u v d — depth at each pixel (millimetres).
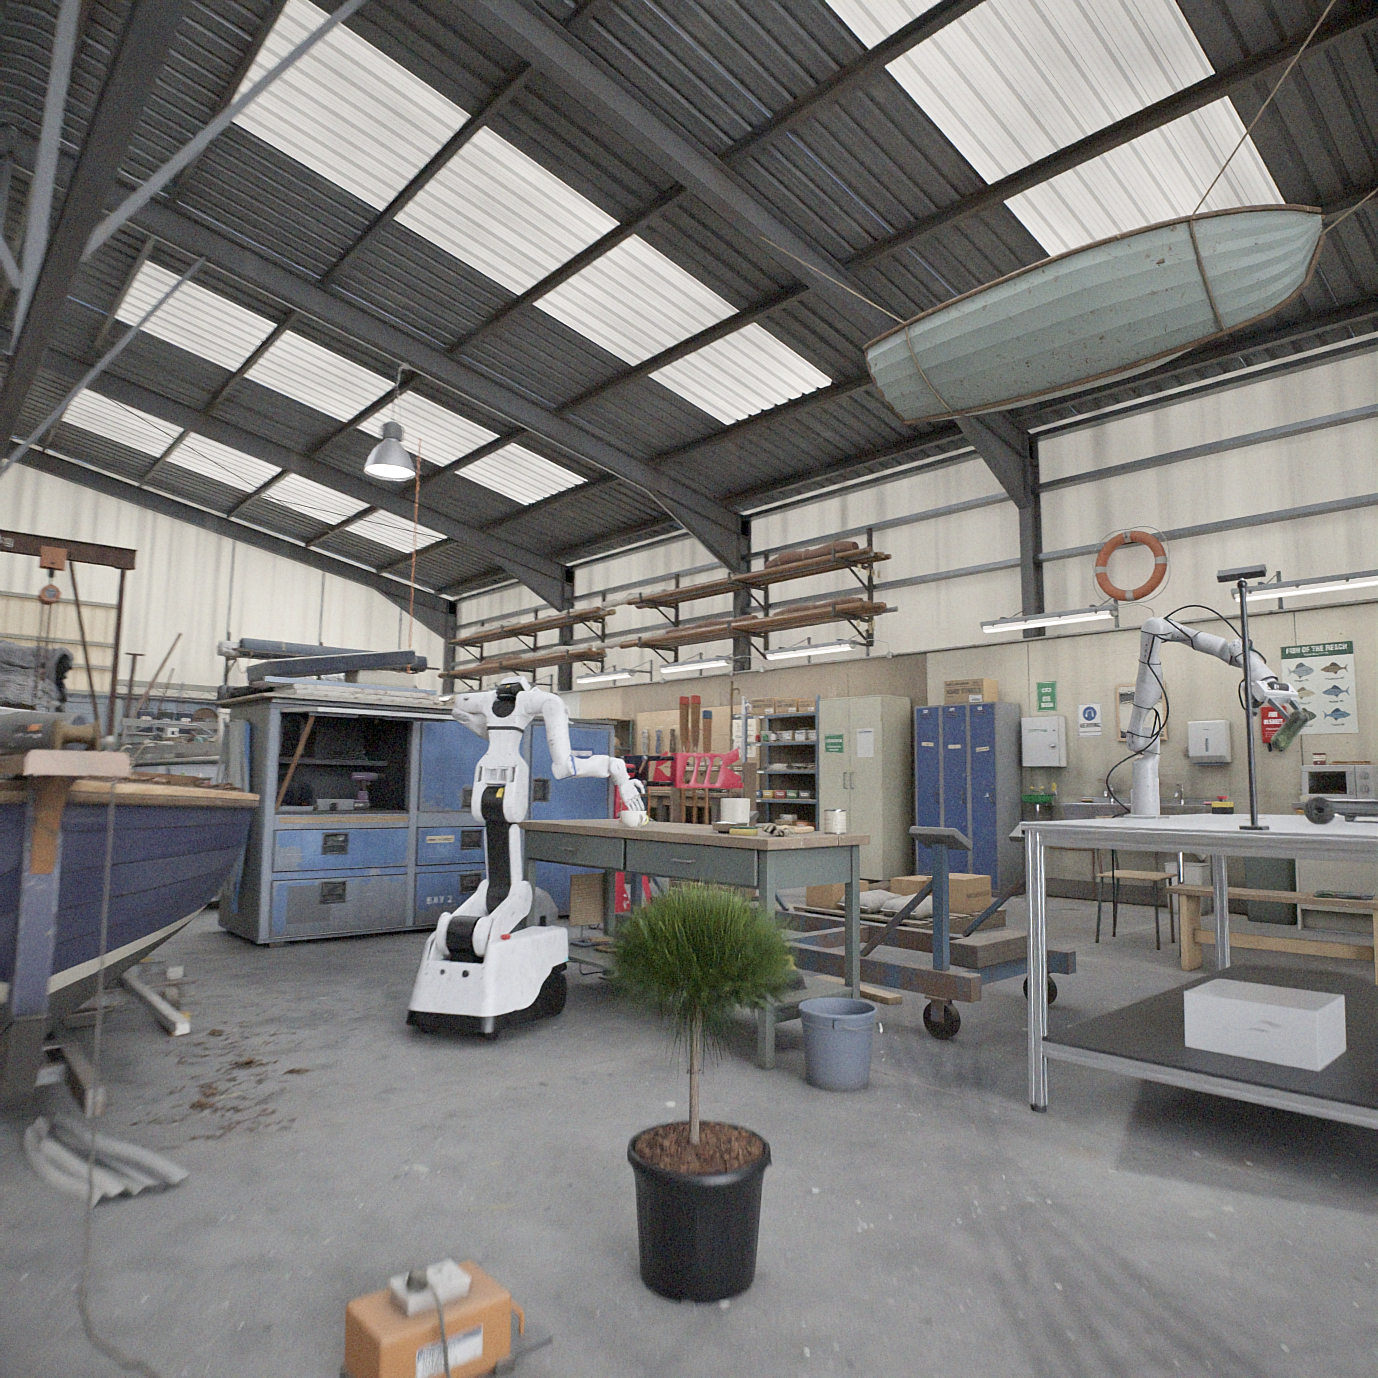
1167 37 5072
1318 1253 1924
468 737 6362
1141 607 8292
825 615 10170
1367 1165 2381
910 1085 3103
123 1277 1787
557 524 13742
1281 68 4965
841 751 9784
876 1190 2283
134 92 1948
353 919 5734
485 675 16406
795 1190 2282
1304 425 7255
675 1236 1773
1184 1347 1603
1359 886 6201
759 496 11427
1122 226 6537
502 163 6894
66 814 2019
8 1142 2428
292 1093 2922
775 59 5655
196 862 2813
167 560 14870
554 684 15337
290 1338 1612
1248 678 2513
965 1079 3167
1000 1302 1767
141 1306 1688
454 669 17949
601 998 4335
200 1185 2226
